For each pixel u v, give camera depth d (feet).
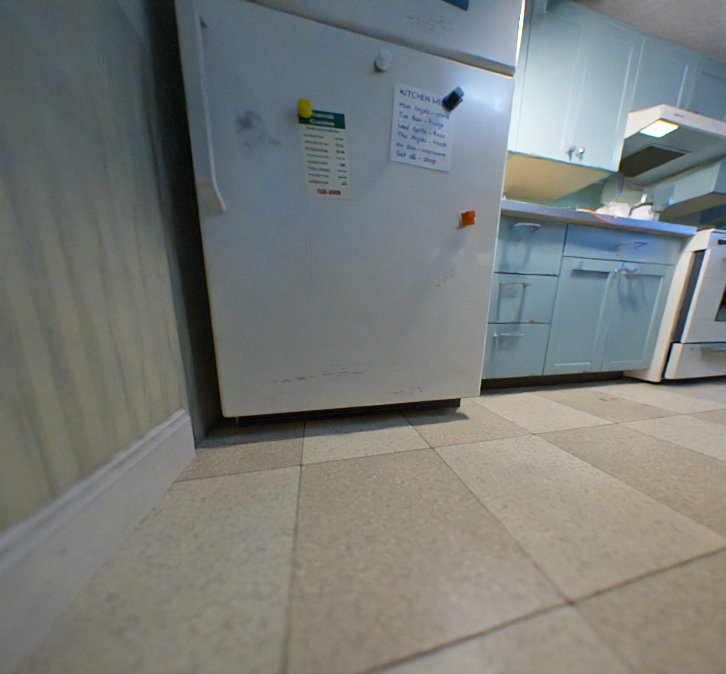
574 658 0.687
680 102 3.802
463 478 1.450
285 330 1.718
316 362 1.817
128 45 1.218
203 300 1.961
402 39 1.545
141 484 1.151
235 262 1.562
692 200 4.682
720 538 1.066
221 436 1.933
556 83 3.305
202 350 1.917
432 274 1.893
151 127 1.377
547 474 1.493
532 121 3.332
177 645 0.709
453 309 1.997
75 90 0.932
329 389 1.883
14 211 0.728
